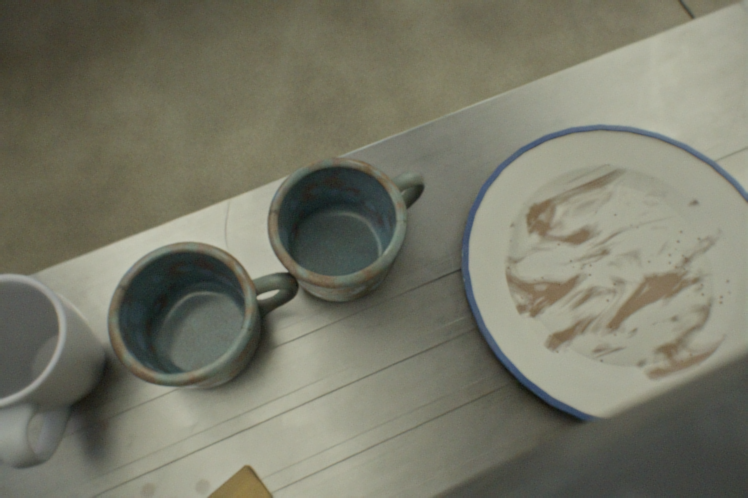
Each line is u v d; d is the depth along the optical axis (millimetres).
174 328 491
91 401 480
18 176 1551
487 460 463
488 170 548
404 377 486
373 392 482
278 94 1632
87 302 507
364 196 503
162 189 1538
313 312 504
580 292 505
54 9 1728
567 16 1718
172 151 1574
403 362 490
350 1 1737
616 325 496
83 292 510
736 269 502
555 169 532
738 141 556
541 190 528
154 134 1591
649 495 63
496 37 1694
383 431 470
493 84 1643
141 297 461
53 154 1572
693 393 72
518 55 1674
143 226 1504
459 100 1626
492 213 515
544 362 474
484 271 498
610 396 465
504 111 568
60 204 1524
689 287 507
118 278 514
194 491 457
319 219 524
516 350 476
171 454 465
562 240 521
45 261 1474
